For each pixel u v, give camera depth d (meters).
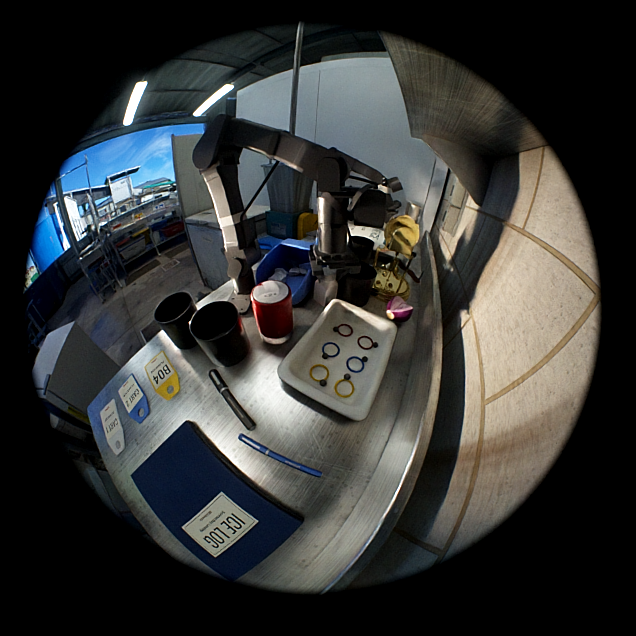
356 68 0.399
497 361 0.148
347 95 0.621
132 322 1.358
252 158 1.342
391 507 0.091
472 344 0.233
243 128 0.179
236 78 0.916
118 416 0.168
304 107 0.805
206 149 0.195
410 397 0.247
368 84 0.490
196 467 0.153
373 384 0.263
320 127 0.903
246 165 1.428
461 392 0.203
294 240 0.535
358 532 0.083
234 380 0.295
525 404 0.068
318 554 0.073
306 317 0.428
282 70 1.020
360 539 0.069
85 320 1.193
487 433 0.101
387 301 0.482
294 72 0.458
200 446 0.181
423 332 0.346
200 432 0.210
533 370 0.076
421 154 0.728
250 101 0.855
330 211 0.262
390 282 0.520
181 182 1.067
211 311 0.320
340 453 0.213
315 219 1.062
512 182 0.129
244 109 0.939
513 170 0.113
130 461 0.116
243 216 0.335
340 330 0.399
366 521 0.094
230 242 0.351
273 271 0.534
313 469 0.188
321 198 0.256
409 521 0.090
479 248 0.293
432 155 0.690
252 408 0.261
